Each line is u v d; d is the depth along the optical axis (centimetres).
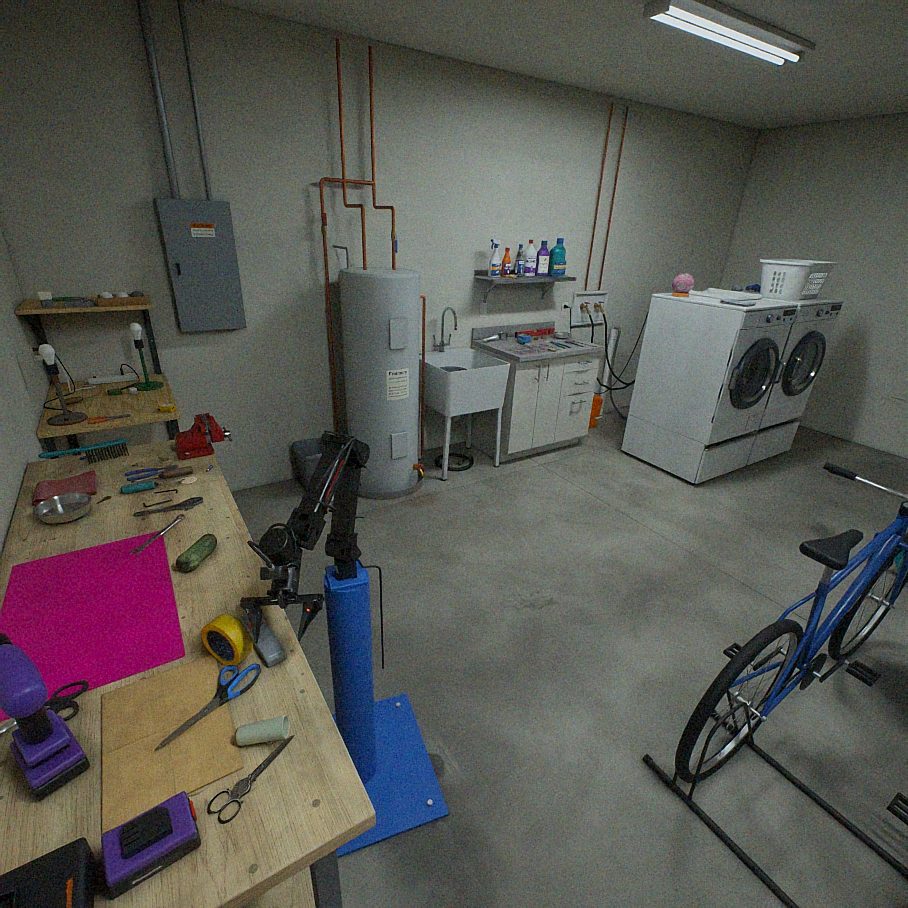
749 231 529.6
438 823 164.6
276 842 78.5
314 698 102.2
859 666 197.0
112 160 255.6
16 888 66.2
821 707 210.8
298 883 128.0
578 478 395.0
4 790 84.0
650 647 237.6
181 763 88.7
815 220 478.5
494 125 355.8
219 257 288.5
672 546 314.5
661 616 257.0
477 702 206.8
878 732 201.1
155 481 181.6
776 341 367.4
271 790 85.6
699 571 292.3
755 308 335.1
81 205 255.9
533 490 374.3
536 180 390.7
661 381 394.0
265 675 106.9
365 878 150.2
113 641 113.4
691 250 519.1
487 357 392.9
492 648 233.4
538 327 446.0
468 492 367.8
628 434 431.7
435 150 340.4
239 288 300.2
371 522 326.6
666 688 216.6
